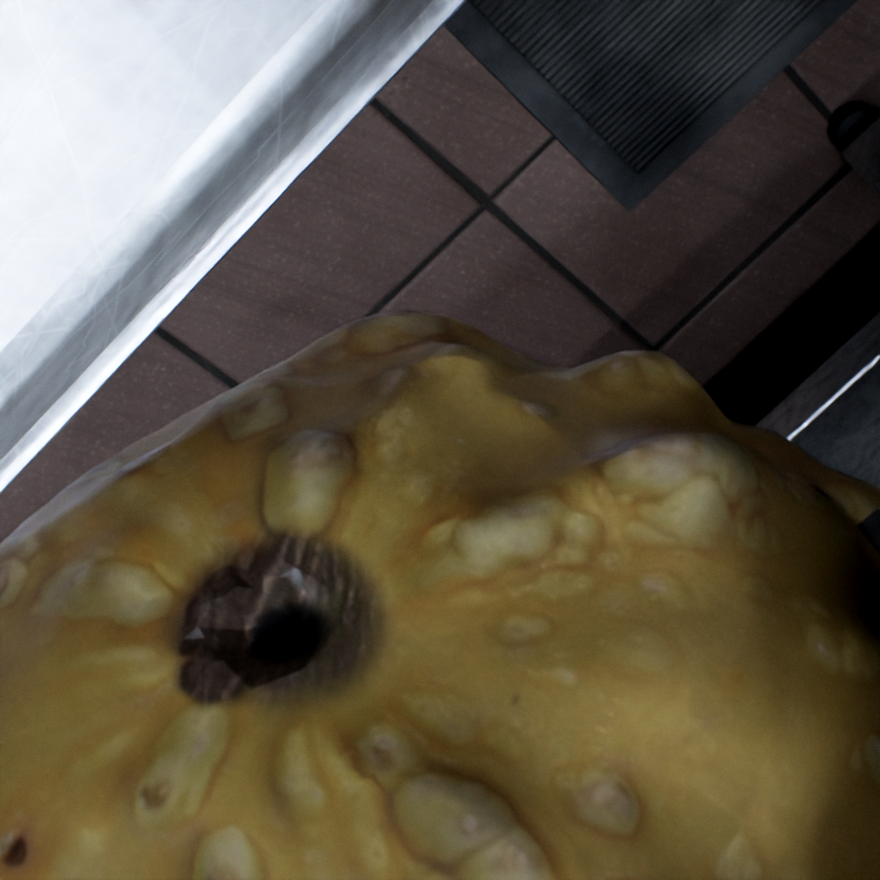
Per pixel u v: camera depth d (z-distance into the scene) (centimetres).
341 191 134.0
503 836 9.8
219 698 10.3
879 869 10.8
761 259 150.5
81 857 10.2
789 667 10.8
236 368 139.4
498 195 138.9
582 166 139.8
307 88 29.6
